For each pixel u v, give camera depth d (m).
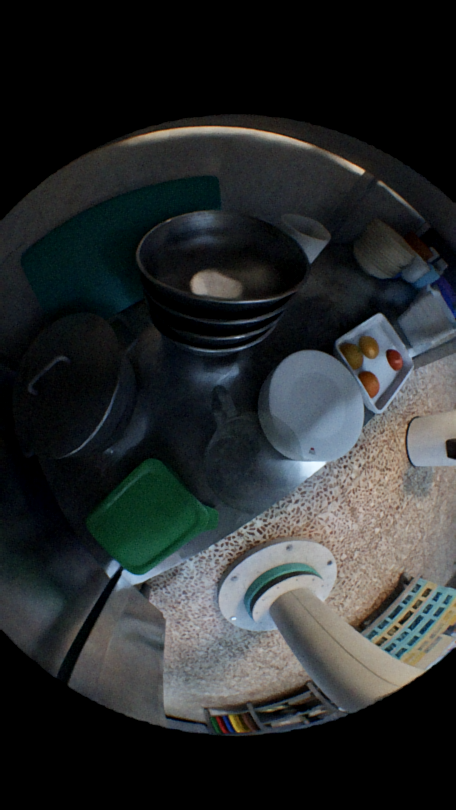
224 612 0.590
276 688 0.536
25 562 0.169
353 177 0.208
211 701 0.418
